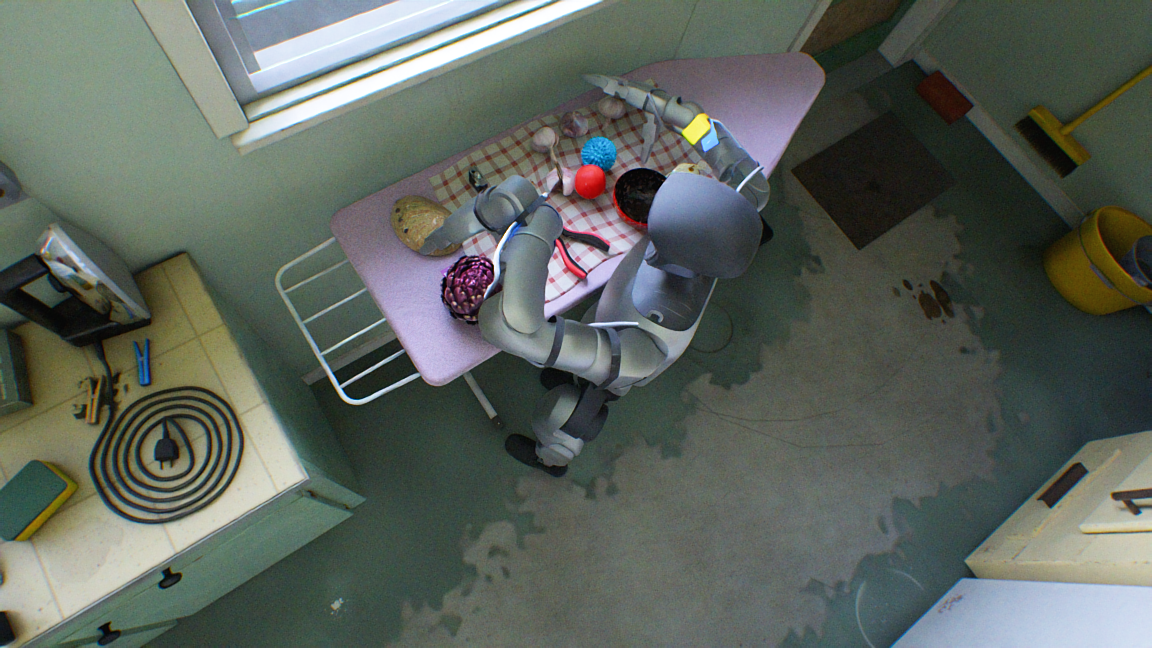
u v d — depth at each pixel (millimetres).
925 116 2603
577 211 1192
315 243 1279
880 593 1888
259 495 935
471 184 1175
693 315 866
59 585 860
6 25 632
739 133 1313
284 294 1076
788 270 2246
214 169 953
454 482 1831
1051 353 2276
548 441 1468
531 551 1794
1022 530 1843
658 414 1990
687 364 2064
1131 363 2309
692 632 1777
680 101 1179
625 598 1785
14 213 818
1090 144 2309
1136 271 2135
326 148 1058
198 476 929
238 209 1060
